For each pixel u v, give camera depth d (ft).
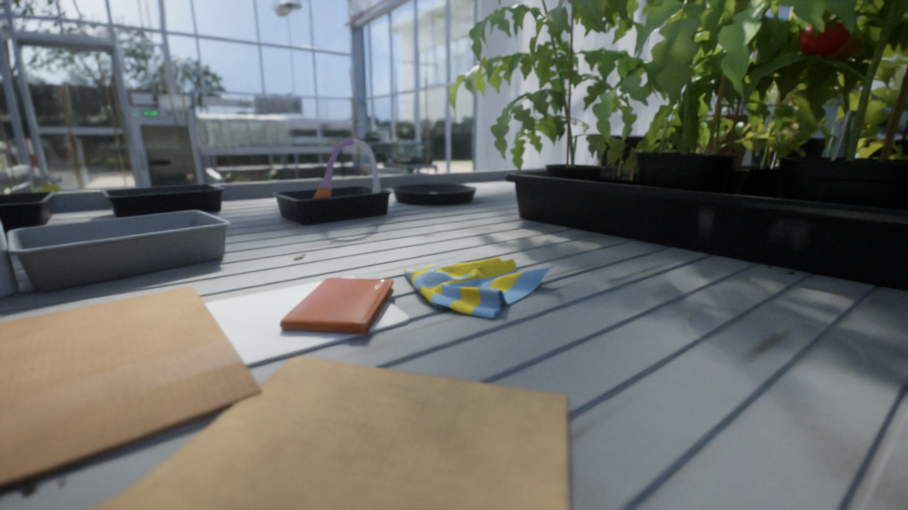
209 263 1.927
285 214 2.979
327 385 0.961
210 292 1.564
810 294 1.582
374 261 1.980
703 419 0.865
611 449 0.780
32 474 0.688
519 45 11.778
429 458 0.742
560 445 0.773
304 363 1.053
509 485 0.682
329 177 2.774
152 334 1.168
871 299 1.533
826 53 1.841
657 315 1.386
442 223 2.889
